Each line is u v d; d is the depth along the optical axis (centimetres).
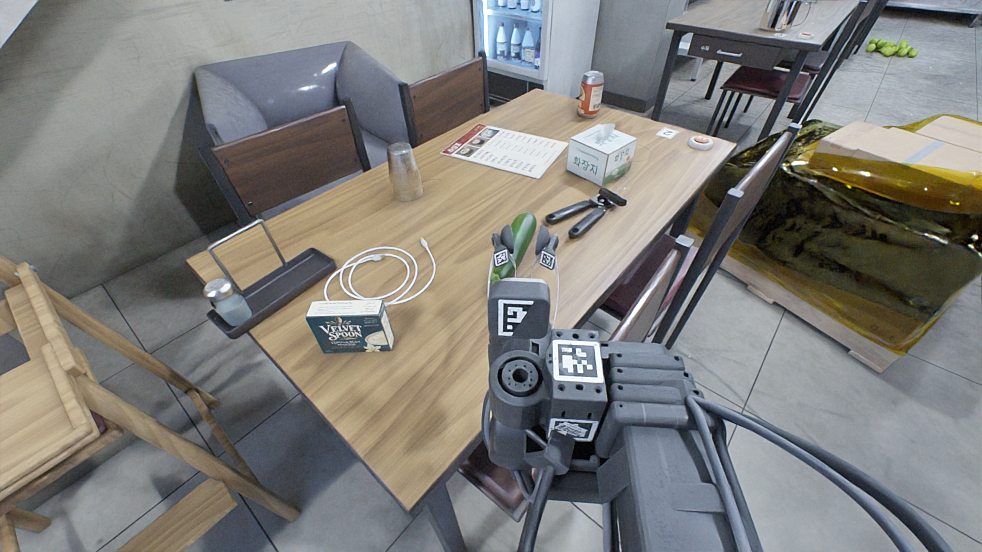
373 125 168.8
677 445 21.8
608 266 75.8
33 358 63.6
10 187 144.7
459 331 65.5
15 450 51.2
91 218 165.8
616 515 23.5
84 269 171.5
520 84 279.4
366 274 75.7
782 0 177.5
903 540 15.6
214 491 87.3
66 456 51.4
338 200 93.9
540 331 34.2
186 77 169.1
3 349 92.6
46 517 110.7
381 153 166.9
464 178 99.7
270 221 88.5
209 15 165.9
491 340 39.1
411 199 92.8
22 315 70.2
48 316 66.2
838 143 133.1
